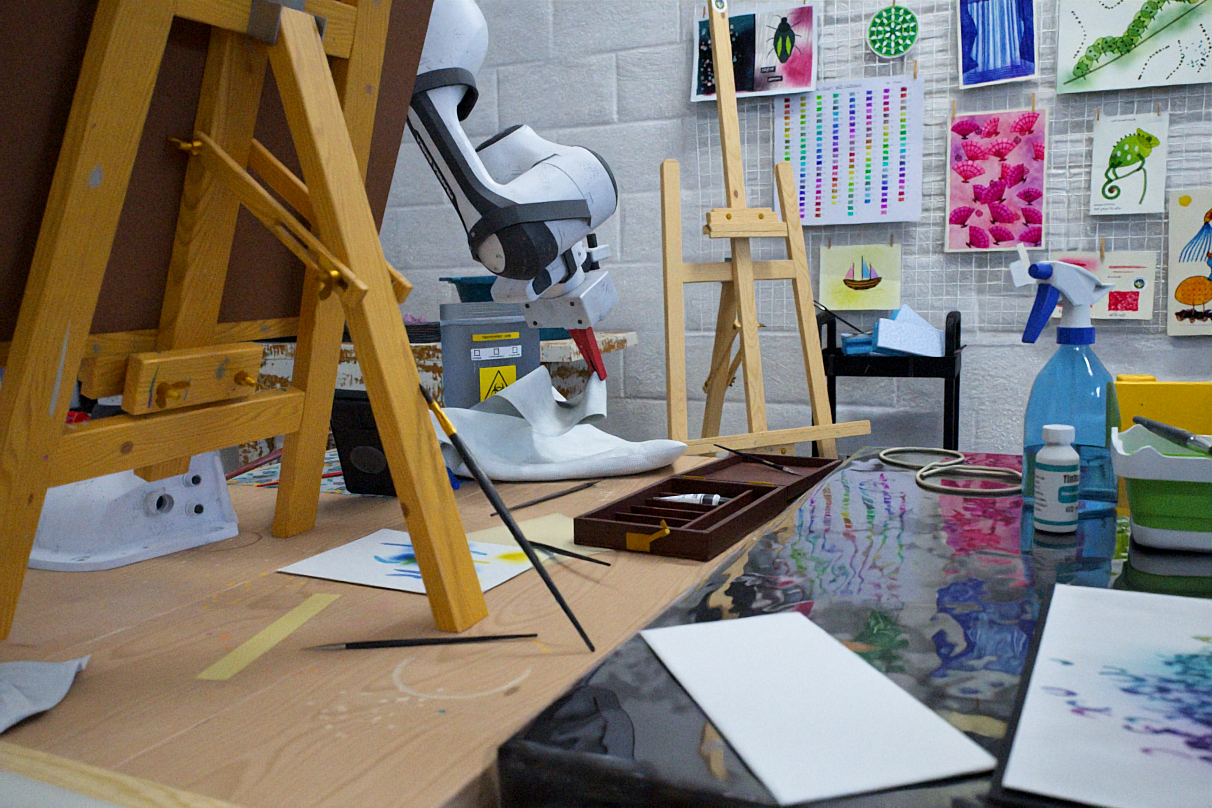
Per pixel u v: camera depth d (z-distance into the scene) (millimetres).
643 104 2941
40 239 695
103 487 983
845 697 568
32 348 702
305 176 764
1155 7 2349
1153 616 638
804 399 2859
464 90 1145
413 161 3301
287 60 756
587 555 958
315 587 886
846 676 596
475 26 1130
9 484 727
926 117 2598
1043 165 2494
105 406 1034
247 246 903
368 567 933
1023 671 563
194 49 775
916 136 2611
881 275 2696
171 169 799
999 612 705
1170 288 2414
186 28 762
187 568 954
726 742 526
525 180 1114
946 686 587
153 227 805
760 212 2301
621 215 3021
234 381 898
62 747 596
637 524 959
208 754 583
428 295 3348
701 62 2818
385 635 765
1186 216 2380
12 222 698
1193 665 561
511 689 661
